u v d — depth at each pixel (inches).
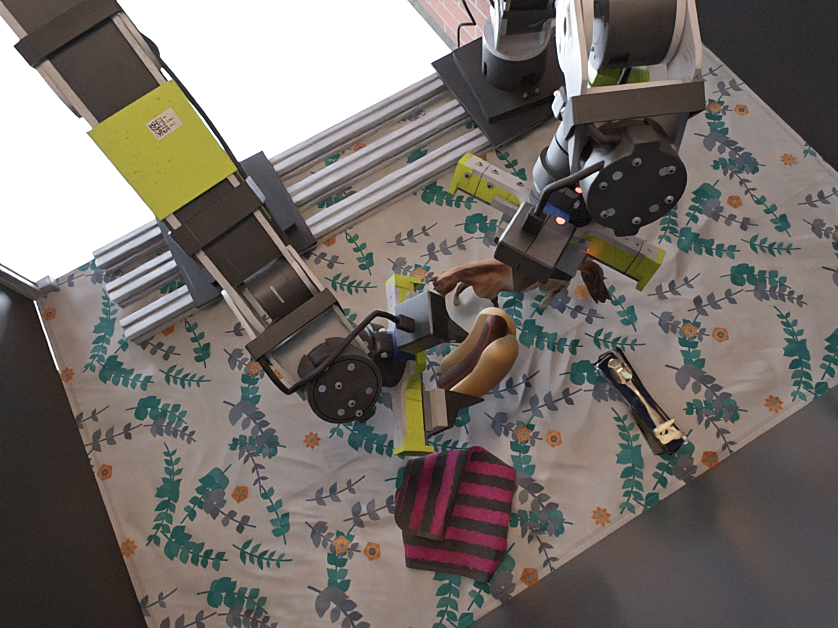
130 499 28.52
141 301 32.33
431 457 27.57
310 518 27.52
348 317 30.99
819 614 8.01
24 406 26.67
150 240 32.45
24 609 20.27
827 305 29.12
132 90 15.36
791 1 28.96
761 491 16.72
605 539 25.43
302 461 28.50
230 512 27.92
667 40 13.49
